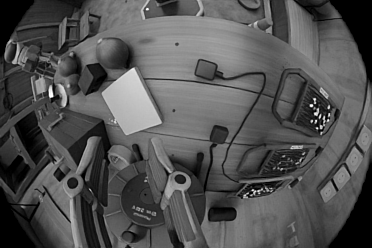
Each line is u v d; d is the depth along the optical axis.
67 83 0.186
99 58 0.149
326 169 0.166
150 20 0.161
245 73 0.187
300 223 0.142
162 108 0.262
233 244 0.199
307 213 0.161
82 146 0.227
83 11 0.575
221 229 0.237
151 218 0.154
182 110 0.257
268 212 0.282
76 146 0.204
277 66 0.163
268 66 0.170
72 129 0.235
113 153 0.322
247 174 0.293
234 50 0.173
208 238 0.239
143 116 0.260
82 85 0.204
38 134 0.587
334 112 0.133
